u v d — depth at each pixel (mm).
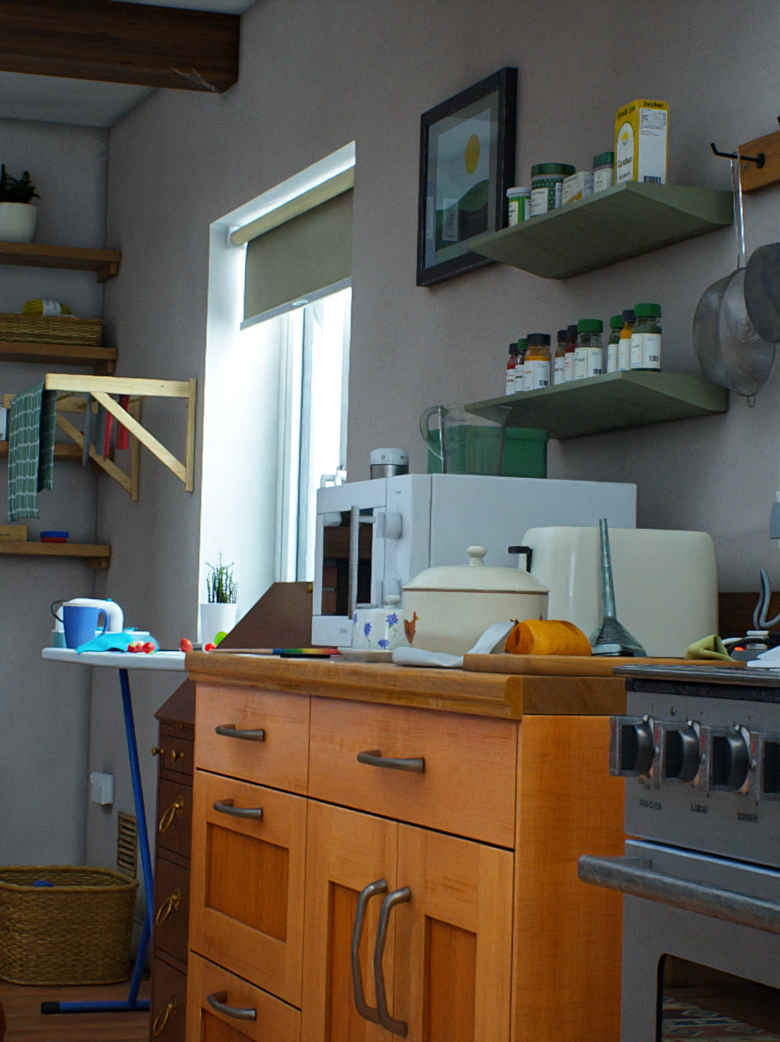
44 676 7356
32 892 6136
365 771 2984
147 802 6633
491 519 3432
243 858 3521
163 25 5962
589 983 2527
